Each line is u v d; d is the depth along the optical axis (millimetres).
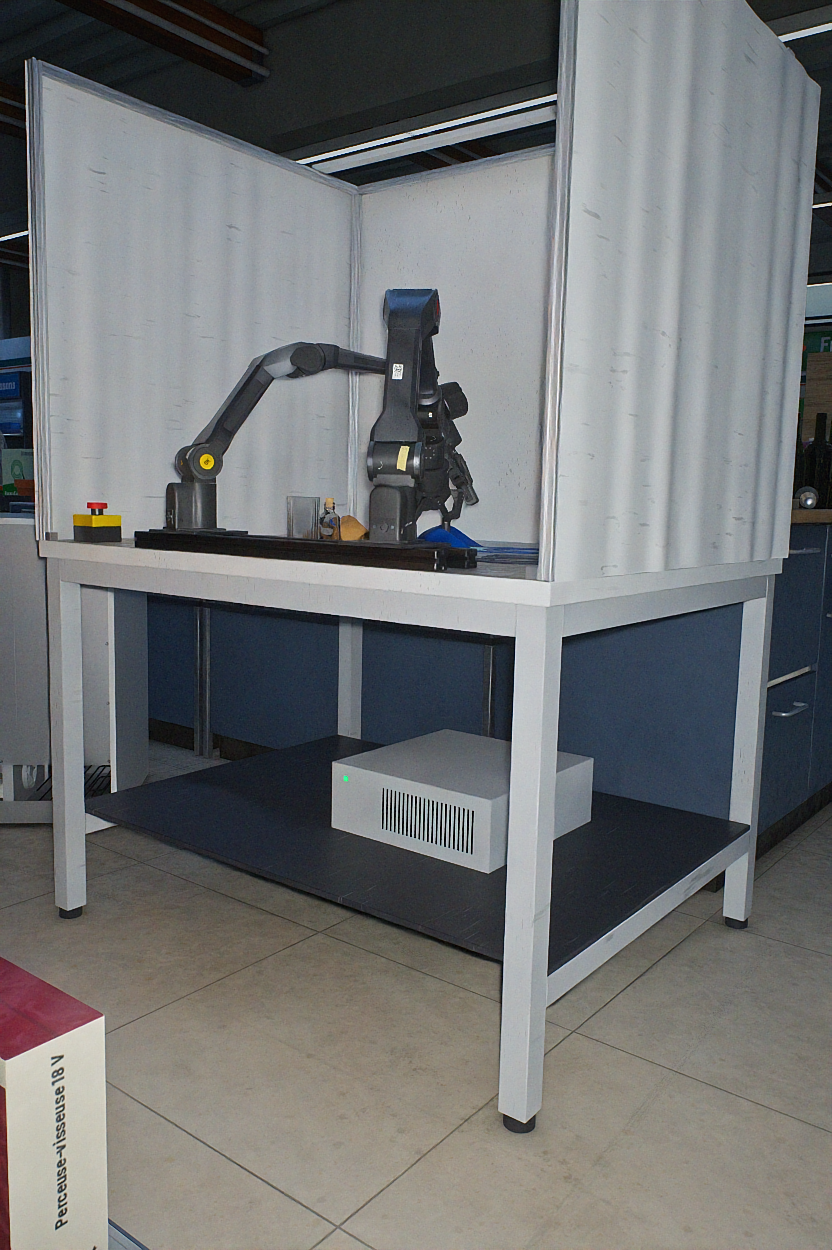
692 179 1524
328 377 2657
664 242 1470
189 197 2249
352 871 1789
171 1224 1241
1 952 1953
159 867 2413
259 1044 1650
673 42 1430
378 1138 1417
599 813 2155
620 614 1508
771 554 2004
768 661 2093
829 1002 1837
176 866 2422
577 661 2487
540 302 2368
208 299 2316
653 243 1440
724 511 1774
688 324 1570
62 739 2055
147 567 1836
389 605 1492
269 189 2434
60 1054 899
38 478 2008
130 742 2875
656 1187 1330
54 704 2062
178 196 2222
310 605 1592
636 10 1334
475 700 2699
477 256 2463
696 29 1478
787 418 1993
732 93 1612
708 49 1527
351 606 1539
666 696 2349
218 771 2406
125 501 2195
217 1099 1498
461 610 1412
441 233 2520
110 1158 1361
